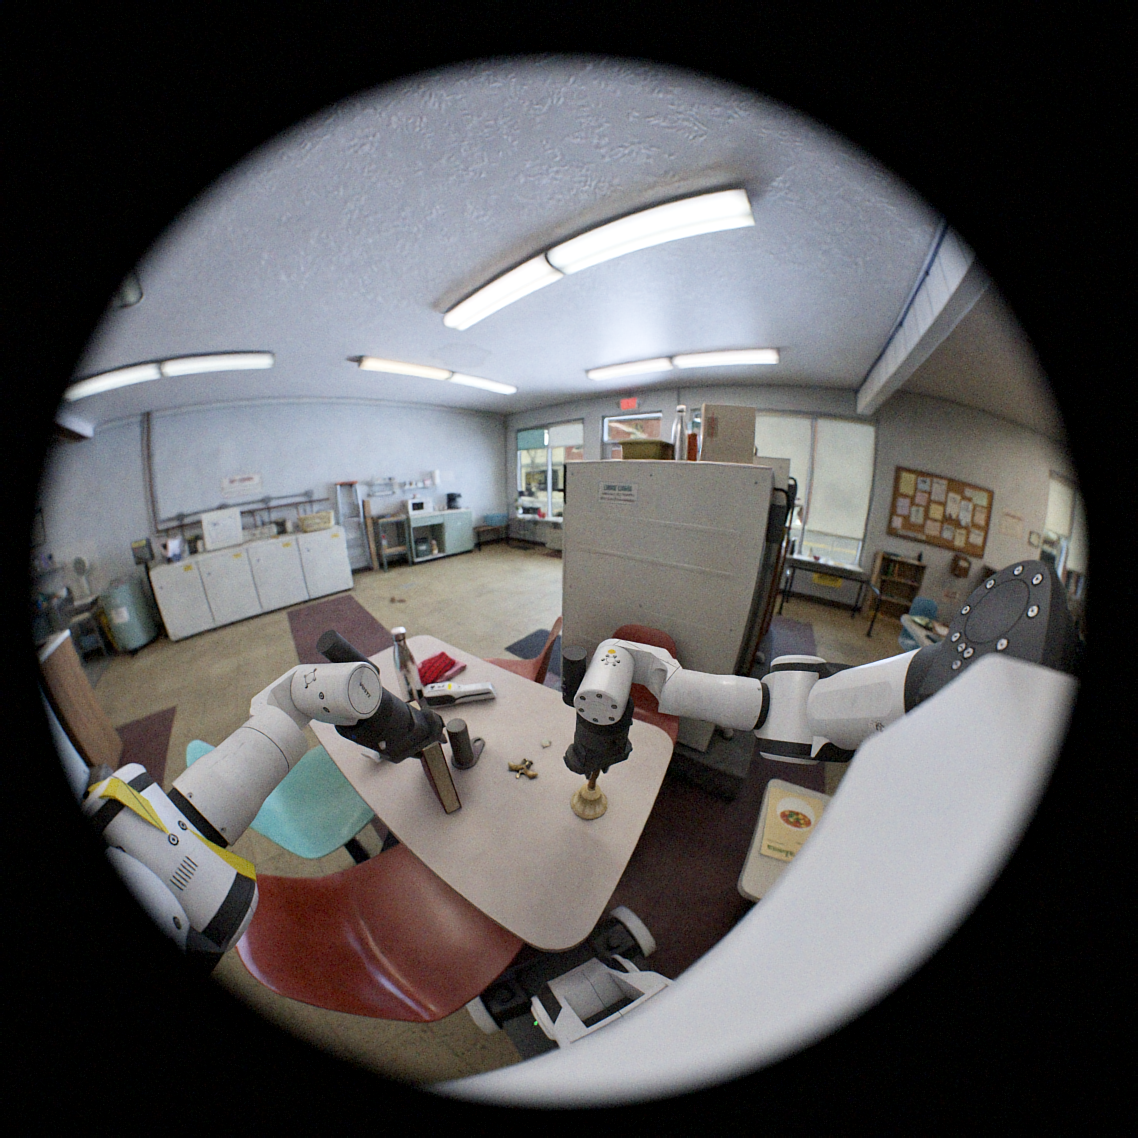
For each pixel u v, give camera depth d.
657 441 1.173
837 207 0.436
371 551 4.668
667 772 1.364
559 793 0.595
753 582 0.978
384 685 0.928
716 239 1.013
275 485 3.299
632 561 1.281
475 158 0.552
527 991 0.390
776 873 0.505
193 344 1.054
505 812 0.543
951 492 1.917
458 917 0.467
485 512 6.564
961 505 1.845
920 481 2.197
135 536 1.732
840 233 0.587
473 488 6.170
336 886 0.441
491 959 0.370
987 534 1.617
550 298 1.894
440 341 2.533
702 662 1.176
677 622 1.210
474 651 2.511
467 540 5.790
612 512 1.284
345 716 0.271
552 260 1.308
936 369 1.277
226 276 0.664
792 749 0.260
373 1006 0.168
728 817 1.064
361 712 0.278
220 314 0.949
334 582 3.650
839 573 3.204
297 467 3.494
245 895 0.075
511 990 0.382
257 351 1.678
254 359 1.674
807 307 1.378
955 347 0.839
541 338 2.647
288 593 3.157
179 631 2.020
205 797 0.106
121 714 0.846
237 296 0.889
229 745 0.154
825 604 3.403
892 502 2.520
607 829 0.506
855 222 0.460
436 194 0.739
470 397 4.758
